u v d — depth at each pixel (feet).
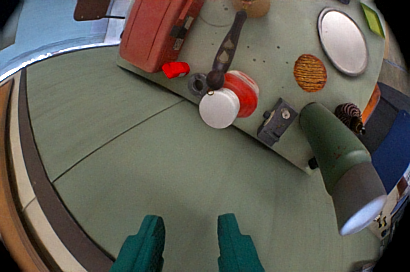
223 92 0.427
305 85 0.751
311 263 0.382
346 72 0.505
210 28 0.864
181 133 0.941
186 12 0.678
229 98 0.418
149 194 0.553
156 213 0.499
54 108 0.642
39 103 0.589
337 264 0.298
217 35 0.874
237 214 0.609
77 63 1.296
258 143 1.204
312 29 0.530
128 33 0.852
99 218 0.383
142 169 0.634
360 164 0.220
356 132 0.444
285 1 0.511
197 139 0.951
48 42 1.913
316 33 0.529
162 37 0.781
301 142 0.952
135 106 0.993
